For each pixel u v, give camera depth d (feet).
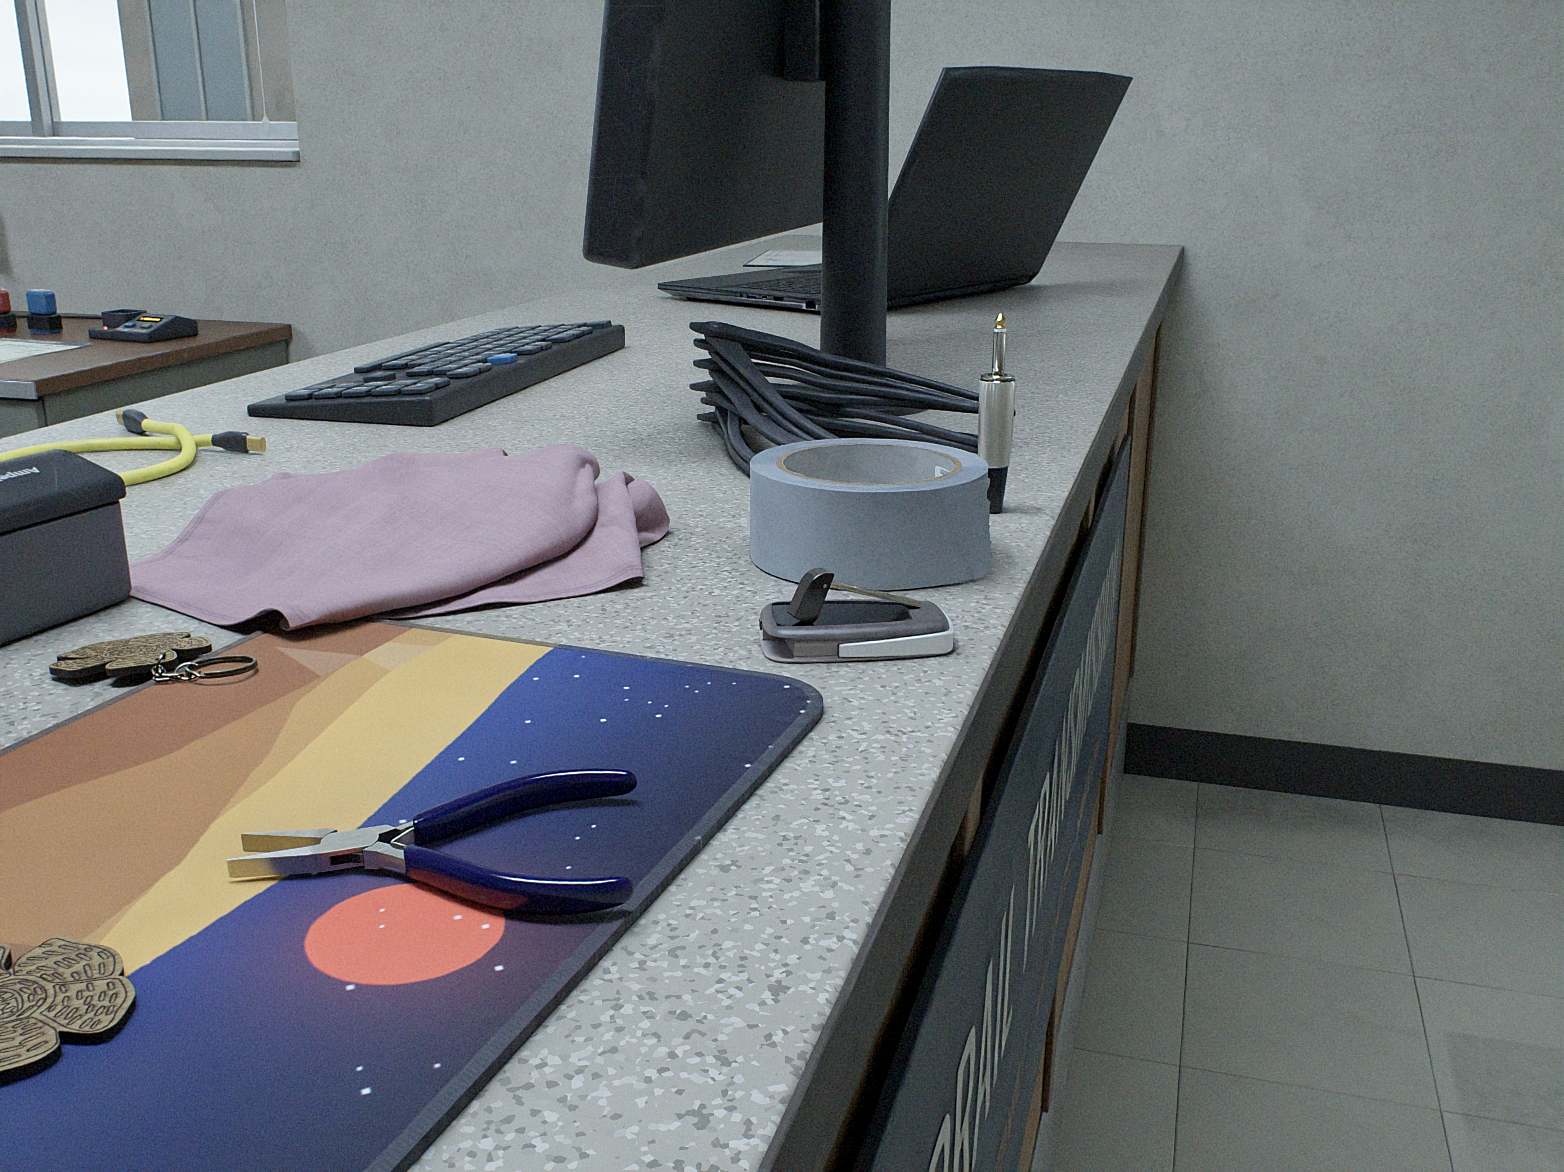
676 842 1.361
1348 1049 6.222
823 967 1.185
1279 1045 6.248
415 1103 1.001
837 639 1.835
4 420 7.649
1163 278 6.232
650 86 2.603
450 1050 1.058
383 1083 1.022
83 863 1.319
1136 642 8.505
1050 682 3.169
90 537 1.982
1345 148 7.509
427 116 8.854
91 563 1.989
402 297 9.255
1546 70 7.162
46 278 9.964
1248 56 7.510
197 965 1.162
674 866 1.318
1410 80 7.338
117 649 1.836
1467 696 8.139
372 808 1.426
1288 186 7.636
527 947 1.189
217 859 1.327
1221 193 7.736
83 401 7.870
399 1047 1.061
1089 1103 5.875
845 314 3.381
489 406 3.451
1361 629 8.194
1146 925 7.168
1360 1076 6.047
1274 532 8.172
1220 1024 6.392
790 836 1.400
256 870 1.287
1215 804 8.433
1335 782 8.474
